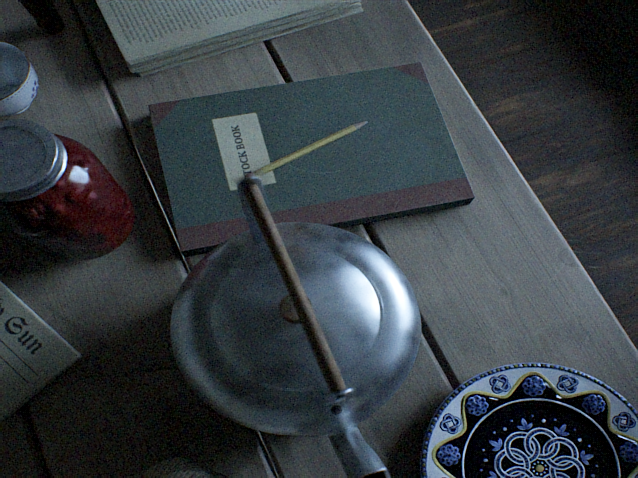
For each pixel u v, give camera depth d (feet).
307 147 2.014
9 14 2.270
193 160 2.004
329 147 2.042
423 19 5.551
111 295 1.907
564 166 5.072
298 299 1.107
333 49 2.269
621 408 1.787
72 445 1.747
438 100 2.206
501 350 1.894
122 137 2.104
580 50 5.501
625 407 1.786
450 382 1.898
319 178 1.999
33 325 1.834
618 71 5.437
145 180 2.056
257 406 1.445
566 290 1.972
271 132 2.053
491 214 2.057
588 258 4.790
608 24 5.622
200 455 1.752
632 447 1.751
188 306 1.526
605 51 5.509
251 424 1.476
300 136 2.052
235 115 2.070
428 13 5.577
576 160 5.096
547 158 5.092
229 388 1.453
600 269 4.762
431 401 1.831
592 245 4.831
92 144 2.090
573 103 5.295
